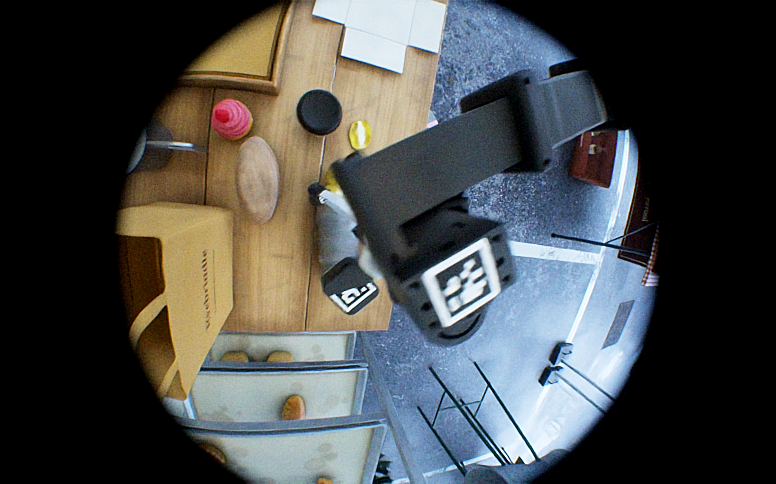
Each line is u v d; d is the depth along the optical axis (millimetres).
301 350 973
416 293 93
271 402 751
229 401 704
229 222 402
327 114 327
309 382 772
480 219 110
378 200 89
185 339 253
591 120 113
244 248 440
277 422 525
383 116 449
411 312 102
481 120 96
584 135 1460
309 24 363
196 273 281
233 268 444
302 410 761
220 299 383
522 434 1251
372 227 92
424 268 93
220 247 366
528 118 95
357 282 251
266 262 460
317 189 367
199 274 291
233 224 423
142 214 264
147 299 360
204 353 311
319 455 594
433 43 424
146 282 357
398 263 99
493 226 99
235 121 332
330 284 241
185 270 250
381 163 89
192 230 259
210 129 368
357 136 445
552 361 2180
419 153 93
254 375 706
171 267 218
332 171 101
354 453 630
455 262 95
